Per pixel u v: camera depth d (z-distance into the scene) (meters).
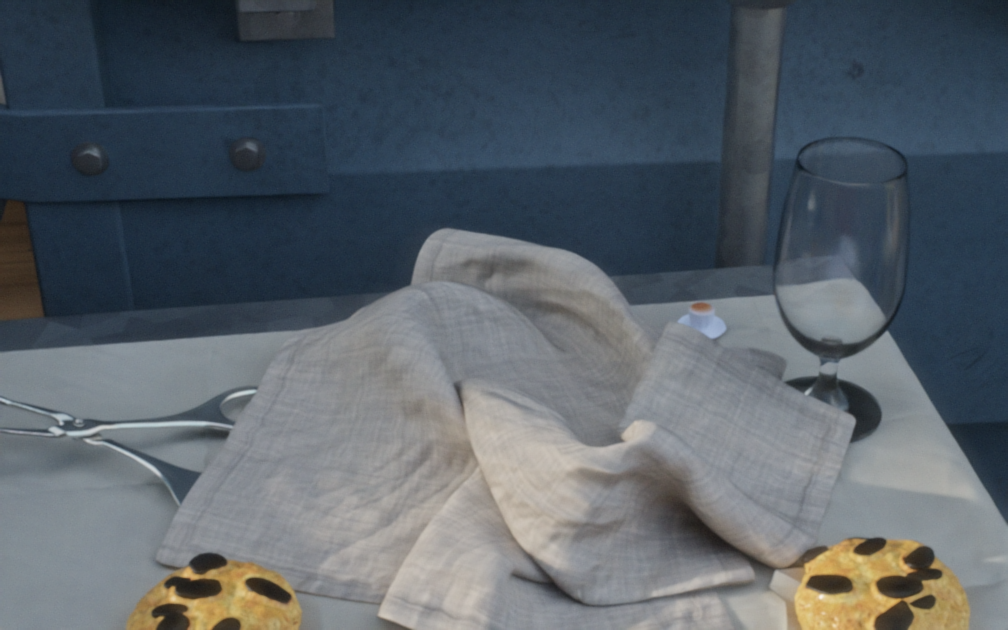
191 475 0.722
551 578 0.667
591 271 0.804
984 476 1.290
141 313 0.857
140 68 1.069
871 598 0.635
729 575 0.666
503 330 0.811
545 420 0.700
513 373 0.799
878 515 0.711
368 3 1.056
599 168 1.098
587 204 1.112
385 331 0.763
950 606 0.635
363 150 1.089
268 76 1.078
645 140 1.099
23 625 0.654
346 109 1.090
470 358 0.802
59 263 1.106
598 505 0.654
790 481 0.728
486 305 0.814
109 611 0.661
